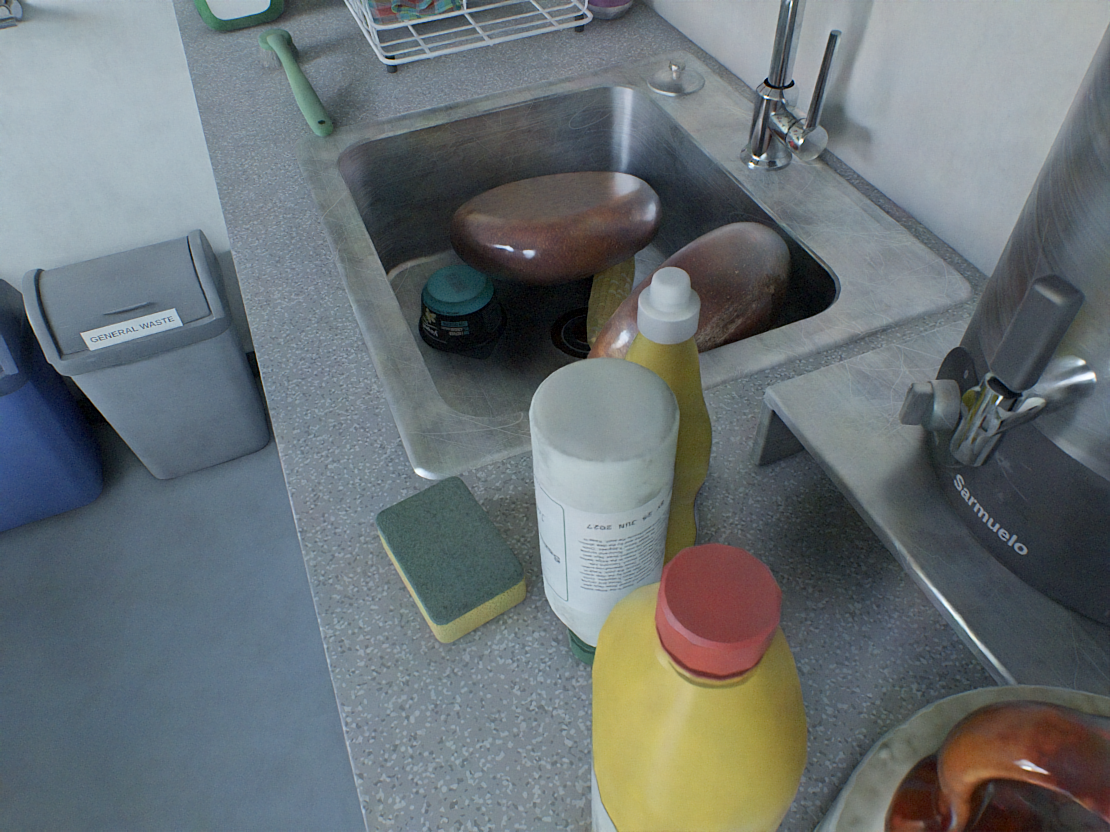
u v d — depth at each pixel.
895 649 0.493
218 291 1.526
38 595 1.594
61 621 1.554
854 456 0.499
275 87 1.021
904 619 0.506
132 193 1.571
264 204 0.846
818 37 0.835
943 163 0.731
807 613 0.511
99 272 1.478
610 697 0.267
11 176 1.470
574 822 0.436
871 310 0.694
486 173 1.007
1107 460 0.359
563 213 0.844
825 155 0.864
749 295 0.676
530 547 0.552
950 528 0.462
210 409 1.672
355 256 0.776
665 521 0.385
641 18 1.113
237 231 0.816
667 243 1.013
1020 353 0.319
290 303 0.737
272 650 1.495
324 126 0.922
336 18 1.155
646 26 1.096
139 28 1.387
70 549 1.663
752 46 0.945
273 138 0.936
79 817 1.315
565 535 0.373
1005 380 0.330
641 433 0.335
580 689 0.484
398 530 0.528
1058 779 0.192
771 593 0.228
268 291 0.749
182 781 1.345
